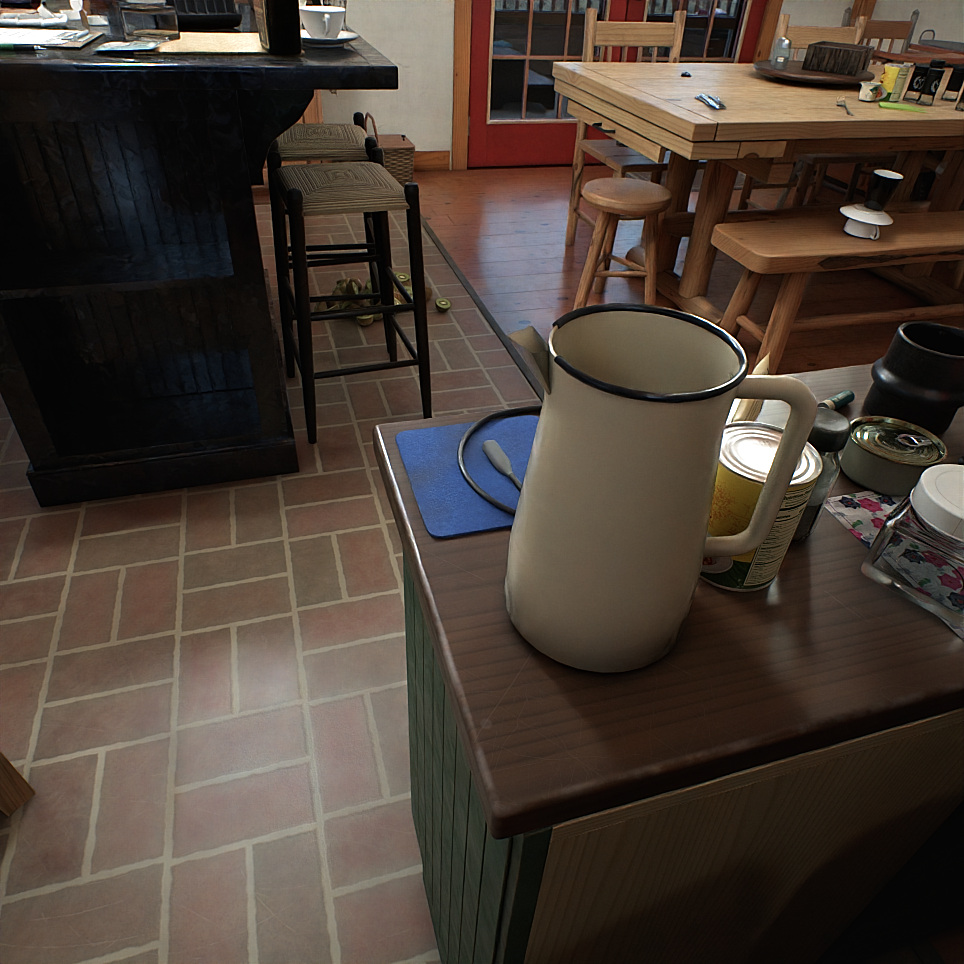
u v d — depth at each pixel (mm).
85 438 1708
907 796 575
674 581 421
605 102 2358
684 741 426
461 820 607
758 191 4167
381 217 2005
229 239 1463
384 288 2150
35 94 1227
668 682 459
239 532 1657
